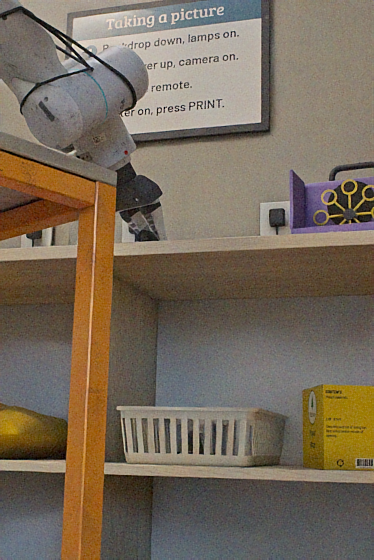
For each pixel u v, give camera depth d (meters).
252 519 1.711
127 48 1.317
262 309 1.802
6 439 1.502
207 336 1.824
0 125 2.119
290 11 1.955
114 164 1.406
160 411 1.407
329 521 1.667
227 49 1.962
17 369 1.939
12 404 1.923
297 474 1.295
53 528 1.829
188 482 1.766
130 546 1.633
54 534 1.825
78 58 1.270
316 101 1.887
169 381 1.827
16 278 1.656
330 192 1.629
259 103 1.908
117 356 1.601
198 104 1.952
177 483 1.772
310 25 1.932
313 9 1.939
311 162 1.858
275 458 1.601
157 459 1.400
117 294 1.614
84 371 0.741
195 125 1.943
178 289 1.730
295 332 1.770
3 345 1.963
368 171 1.816
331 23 1.918
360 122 1.846
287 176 1.867
